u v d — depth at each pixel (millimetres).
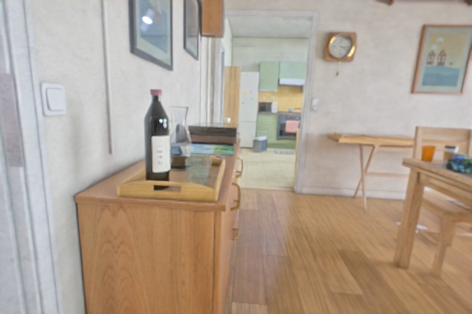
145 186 726
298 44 6460
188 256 756
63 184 706
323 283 1559
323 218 2485
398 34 2769
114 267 783
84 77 773
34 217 599
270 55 6563
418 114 2912
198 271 763
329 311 1345
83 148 785
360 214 2613
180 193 726
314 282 1565
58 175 686
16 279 611
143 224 747
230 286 1504
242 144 6386
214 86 3012
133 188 729
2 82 530
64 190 712
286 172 4198
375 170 3074
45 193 625
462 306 1414
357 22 2778
